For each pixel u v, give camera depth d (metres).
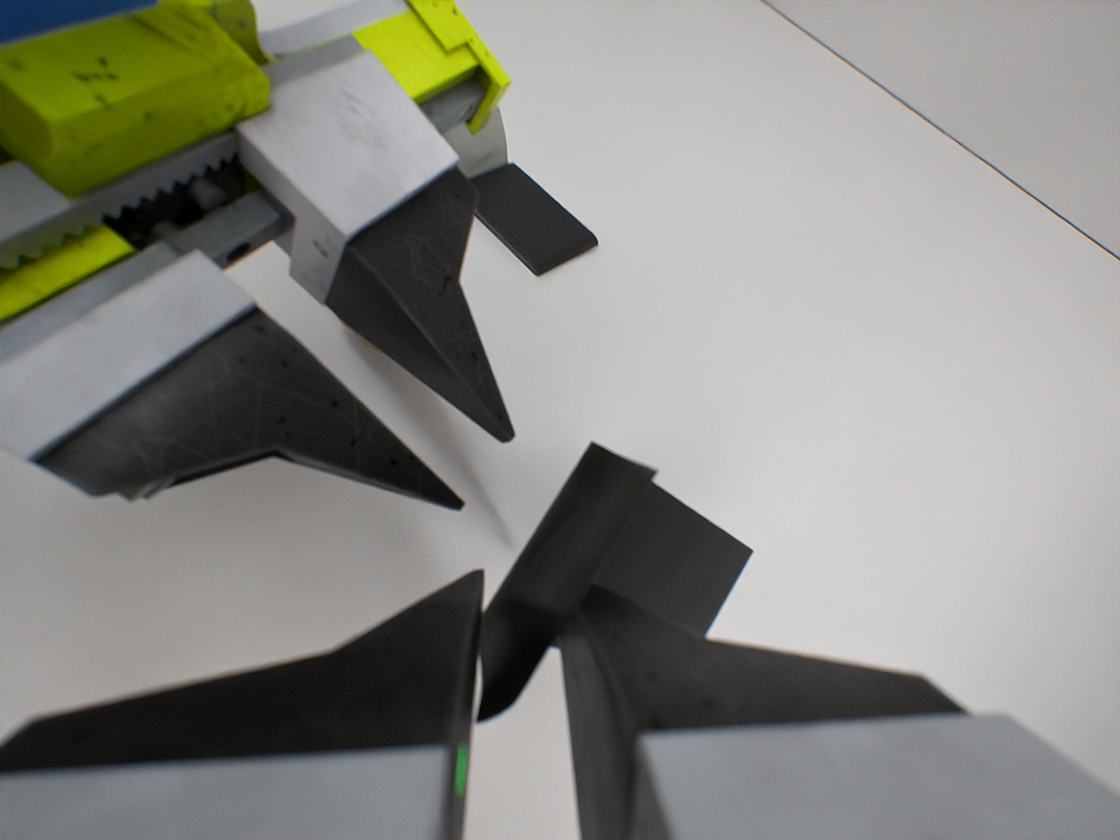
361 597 0.172
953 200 0.380
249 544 0.175
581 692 0.062
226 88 0.069
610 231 0.294
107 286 0.072
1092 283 0.353
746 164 0.357
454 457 0.205
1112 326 0.330
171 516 0.175
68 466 0.061
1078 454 0.265
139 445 0.066
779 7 0.516
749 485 0.221
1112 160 0.359
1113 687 0.201
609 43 0.418
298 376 0.081
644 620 0.066
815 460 0.234
